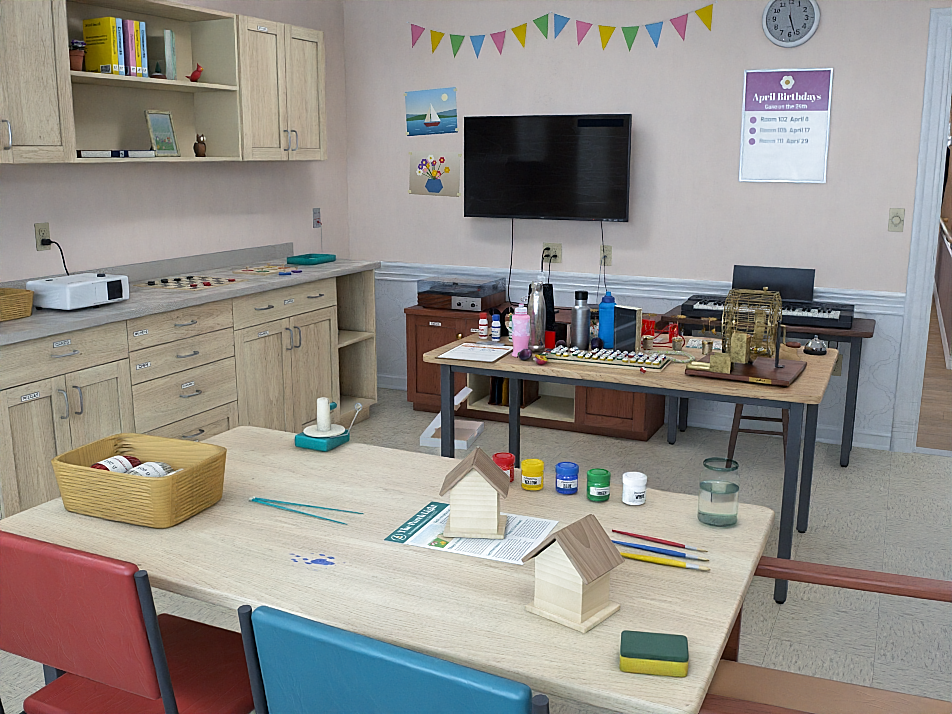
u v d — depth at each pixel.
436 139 5.370
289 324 4.288
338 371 4.704
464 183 5.166
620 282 5.032
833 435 4.699
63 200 3.779
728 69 4.585
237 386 3.988
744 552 1.658
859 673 2.579
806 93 4.444
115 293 3.439
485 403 5.151
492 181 5.089
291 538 1.720
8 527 1.757
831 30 4.341
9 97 3.175
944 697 2.451
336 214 5.618
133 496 1.747
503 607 1.456
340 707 1.195
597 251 5.075
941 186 4.306
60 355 3.073
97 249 3.969
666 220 4.874
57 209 3.756
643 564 1.611
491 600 1.479
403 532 1.748
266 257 4.964
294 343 4.338
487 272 5.375
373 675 1.141
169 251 4.367
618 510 1.861
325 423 2.264
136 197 4.143
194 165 4.463
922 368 4.500
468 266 5.431
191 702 1.661
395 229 5.609
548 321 3.624
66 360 3.138
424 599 1.482
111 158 3.639
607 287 5.075
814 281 4.604
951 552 3.379
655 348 3.459
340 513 1.843
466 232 5.403
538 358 3.159
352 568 1.595
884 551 3.396
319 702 1.213
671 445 4.682
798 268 4.626
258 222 4.950
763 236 4.671
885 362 4.526
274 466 2.124
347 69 5.539
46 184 3.694
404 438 4.796
